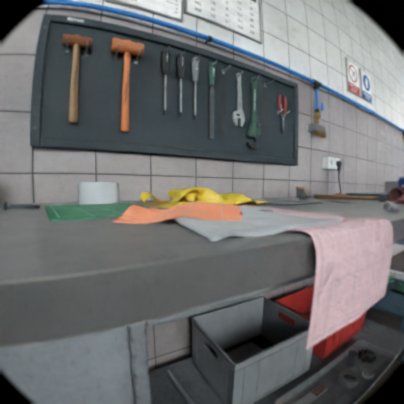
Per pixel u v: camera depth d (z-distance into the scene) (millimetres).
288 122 1190
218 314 967
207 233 217
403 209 535
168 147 861
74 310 122
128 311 138
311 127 1274
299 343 789
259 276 190
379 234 291
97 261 145
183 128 900
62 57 668
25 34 608
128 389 184
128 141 801
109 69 745
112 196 613
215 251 171
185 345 1007
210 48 945
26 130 655
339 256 237
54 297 117
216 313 962
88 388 167
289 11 1174
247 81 1036
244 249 180
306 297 1277
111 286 132
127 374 183
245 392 681
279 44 1145
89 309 126
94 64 719
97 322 129
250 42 1049
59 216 346
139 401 199
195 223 268
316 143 1349
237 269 178
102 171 782
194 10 881
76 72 673
